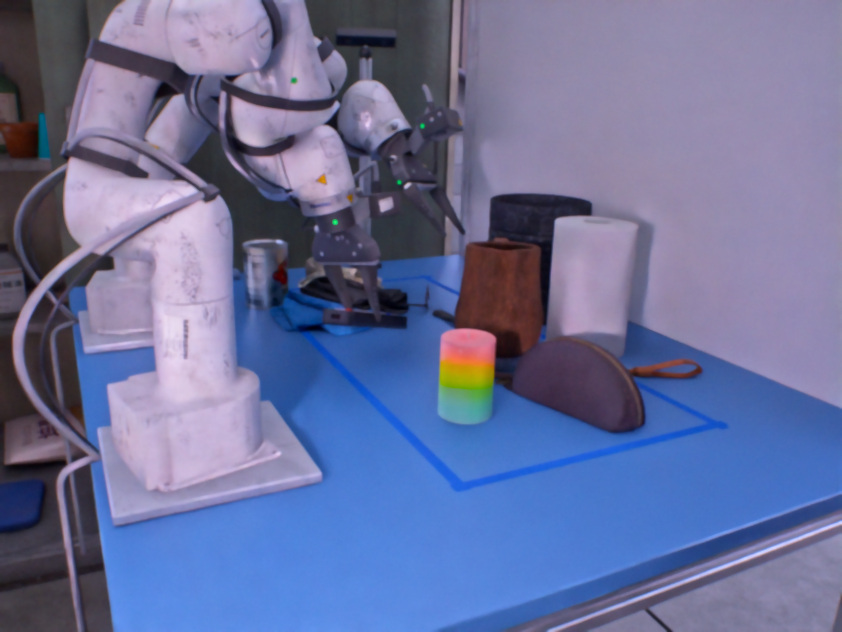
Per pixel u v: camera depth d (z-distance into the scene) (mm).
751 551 733
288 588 583
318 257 1020
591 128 1335
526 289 1016
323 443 824
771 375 1049
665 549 647
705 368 1087
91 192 694
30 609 1587
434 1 1700
